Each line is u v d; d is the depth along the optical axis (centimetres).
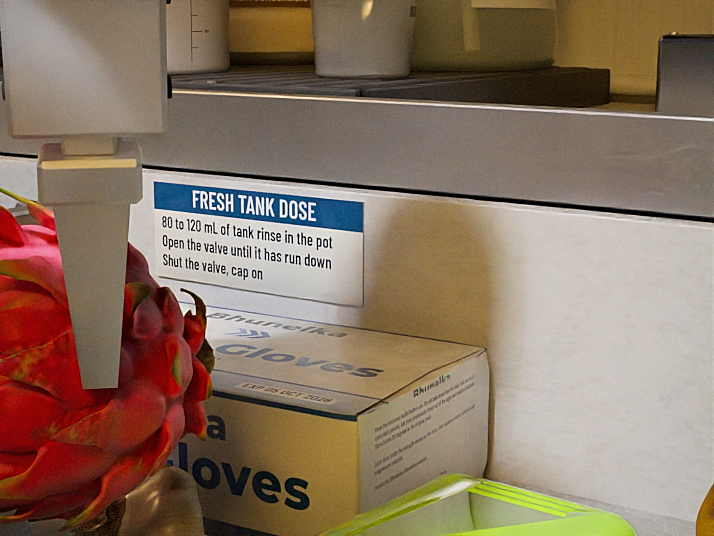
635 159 55.4
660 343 54.5
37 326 35.8
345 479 48.9
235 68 86.7
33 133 31.1
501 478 60.1
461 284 59.5
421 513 44.3
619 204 56.2
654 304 54.4
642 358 55.1
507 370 58.9
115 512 45.0
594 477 57.4
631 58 92.3
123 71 30.9
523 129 58.1
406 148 61.8
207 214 67.3
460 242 59.2
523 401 58.7
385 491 50.5
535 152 58.0
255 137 66.8
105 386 35.4
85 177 31.6
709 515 44.8
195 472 52.6
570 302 56.6
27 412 35.4
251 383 52.1
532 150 58.1
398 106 61.6
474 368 56.6
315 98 64.3
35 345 35.7
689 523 54.7
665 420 55.0
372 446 49.2
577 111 56.6
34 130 31.1
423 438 52.8
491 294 58.7
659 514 55.7
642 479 56.1
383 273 61.8
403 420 51.2
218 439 51.7
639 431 55.8
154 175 69.0
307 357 56.1
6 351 35.5
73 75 30.7
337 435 48.7
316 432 49.2
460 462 56.4
